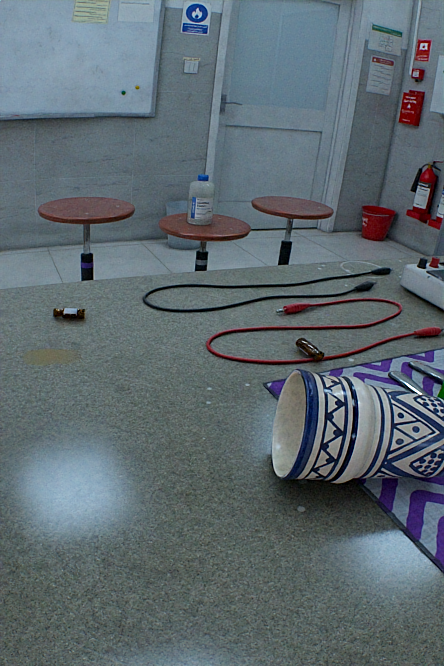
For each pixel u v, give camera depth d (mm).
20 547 259
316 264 749
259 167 3583
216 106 3077
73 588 239
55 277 2680
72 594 235
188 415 394
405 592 251
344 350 513
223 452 358
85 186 3030
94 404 395
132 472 330
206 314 562
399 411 308
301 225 3985
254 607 241
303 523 301
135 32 2609
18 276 2655
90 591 239
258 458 355
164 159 3147
